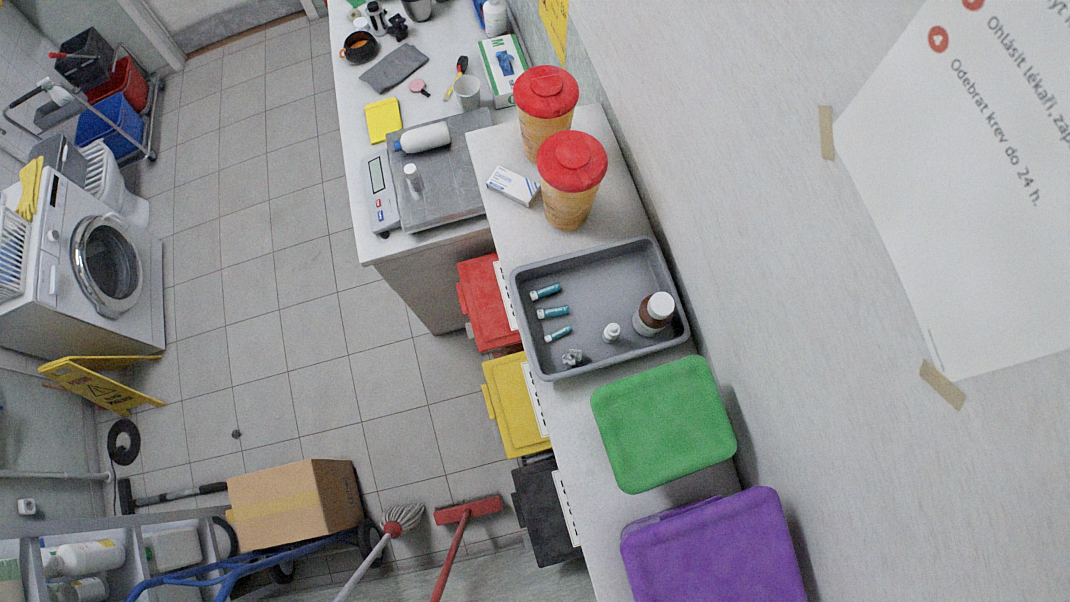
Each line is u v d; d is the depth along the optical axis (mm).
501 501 1987
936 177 264
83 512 1797
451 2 1594
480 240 1411
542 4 1108
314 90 2580
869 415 393
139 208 2320
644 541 518
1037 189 194
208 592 1438
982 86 208
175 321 2211
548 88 717
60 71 1957
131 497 1957
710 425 624
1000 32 185
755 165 482
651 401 634
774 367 553
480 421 2088
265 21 2726
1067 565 196
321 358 2162
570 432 754
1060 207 182
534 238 841
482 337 1361
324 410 2098
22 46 1806
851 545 449
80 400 1999
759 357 586
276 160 2454
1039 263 203
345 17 1587
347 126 1448
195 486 1991
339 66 1519
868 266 356
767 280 523
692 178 640
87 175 1932
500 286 1392
